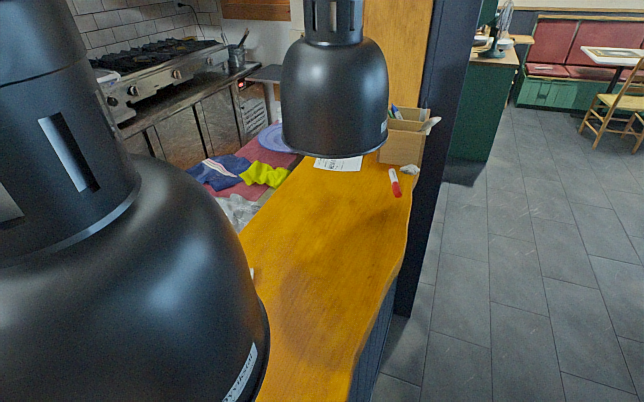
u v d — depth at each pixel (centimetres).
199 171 127.1
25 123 12.2
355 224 66.1
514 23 404.7
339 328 47.6
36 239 13.9
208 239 18.9
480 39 298.1
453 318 175.5
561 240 221.9
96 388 14.2
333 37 47.7
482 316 176.2
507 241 222.0
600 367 153.4
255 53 300.9
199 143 239.0
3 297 12.9
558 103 393.9
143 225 16.3
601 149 323.9
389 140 81.4
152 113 196.3
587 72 376.1
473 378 150.4
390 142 81.6
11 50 11.3
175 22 286.1
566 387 146.6
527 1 389.5
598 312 177.0
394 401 143.2
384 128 56.4
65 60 13.1
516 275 198.3
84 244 14.9
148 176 19.5
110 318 14.2
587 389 145.8
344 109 49.2
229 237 21.4
